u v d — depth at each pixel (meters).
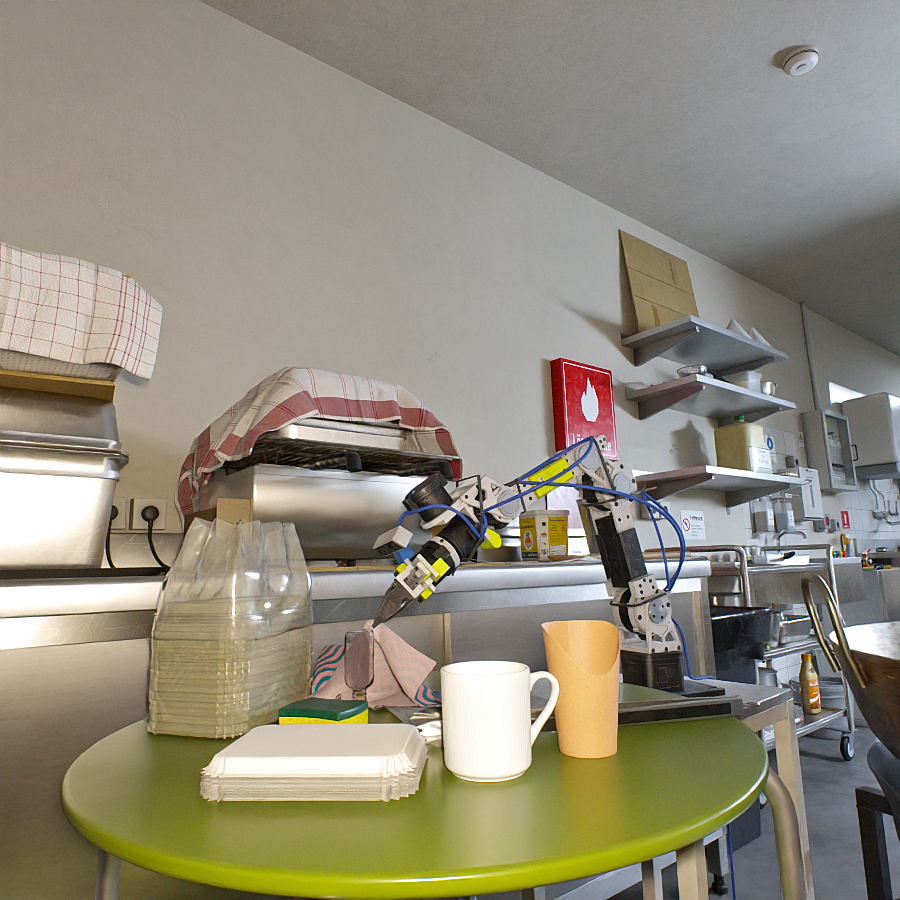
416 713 0.693
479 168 2.484
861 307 4.316
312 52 2.052
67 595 0.845
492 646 1.301
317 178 2.004
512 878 0.378
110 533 1.456
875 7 1.923
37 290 0.849
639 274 3.012
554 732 0.681
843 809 2.180
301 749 0.537
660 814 0.453
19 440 0.970
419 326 2.163
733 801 0.474
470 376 2.271
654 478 2.669
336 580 1.093
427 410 1.368
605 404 2.639
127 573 0.975
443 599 1.240
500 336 2.400
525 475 1.004
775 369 3.841
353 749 0.533
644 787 0.508
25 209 1.478
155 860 0.410
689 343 2.869
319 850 0.410
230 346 1.736
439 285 2.251
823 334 4.419
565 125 2.435
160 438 1.584
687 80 2.215
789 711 1.074
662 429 2.973
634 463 2.792
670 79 2.209
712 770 0.543
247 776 0.505
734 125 2.454
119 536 1.466
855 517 4.240
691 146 2.577
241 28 1.921
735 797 0.481
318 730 0.598
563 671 0.603
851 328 4.718
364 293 2.044
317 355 1.900
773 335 3.903
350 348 1.976
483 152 2.514
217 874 0.390
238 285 1.780
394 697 0.868
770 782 0.665
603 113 2.373
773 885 1.692
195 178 1.752
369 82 2.189
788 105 2.348
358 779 0.501
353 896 0.372
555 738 0.658
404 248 2.179
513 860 0.389
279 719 0.706
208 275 1.730
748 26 1.989
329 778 0.504
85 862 0.840
